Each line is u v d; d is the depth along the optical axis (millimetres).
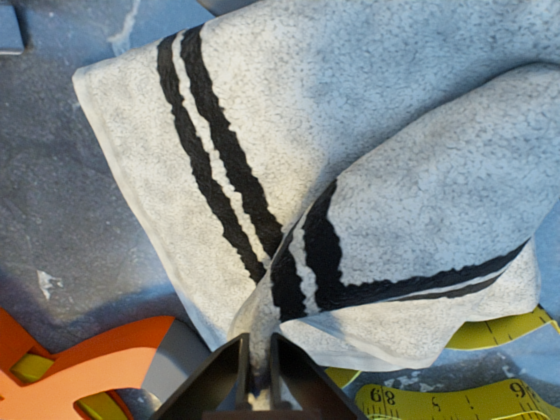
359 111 122
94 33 163
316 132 131
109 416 238
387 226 113
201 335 217
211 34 121
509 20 91
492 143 100
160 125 151
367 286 117
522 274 159
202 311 206
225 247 172
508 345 197
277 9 109
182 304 215
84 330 233
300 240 122
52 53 169
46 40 167
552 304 184
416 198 110
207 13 154
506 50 99
